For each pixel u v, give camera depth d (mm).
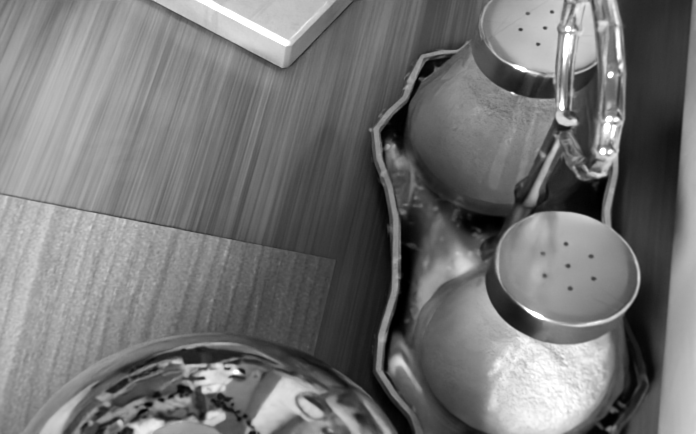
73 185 481
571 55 406
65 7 524
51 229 470
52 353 445
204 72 511
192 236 472
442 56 514
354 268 470
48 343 447
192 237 472
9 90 501
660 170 500
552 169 421
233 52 517
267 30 503
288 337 454
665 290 473
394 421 441
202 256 468
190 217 477
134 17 523
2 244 466
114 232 471
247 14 506
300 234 476
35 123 494
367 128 502
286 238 475
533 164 423
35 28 517
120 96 503
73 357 445
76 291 458
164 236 471
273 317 457
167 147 492
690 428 369
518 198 435
